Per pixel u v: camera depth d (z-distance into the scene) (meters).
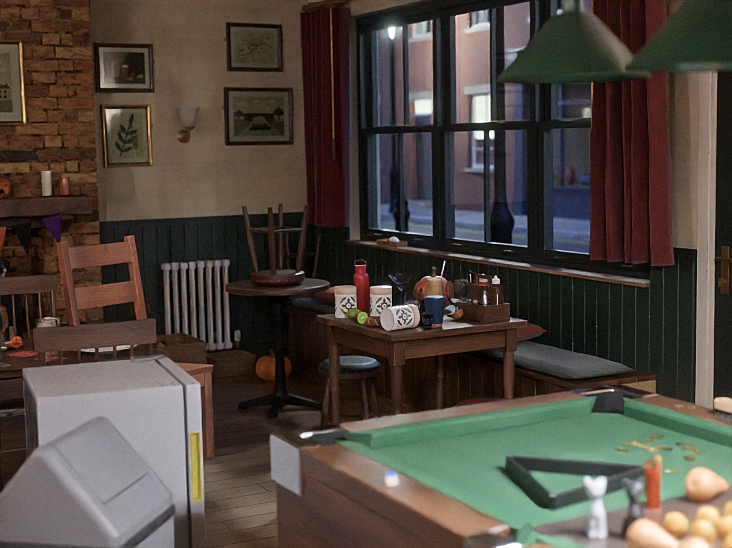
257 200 8.257
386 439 2.925
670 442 2.918
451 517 2.244
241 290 6.563
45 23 7.104
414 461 2.789
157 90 7.852
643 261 5.173
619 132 5.233
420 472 2.554
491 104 6.656
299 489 2.786
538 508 2.417
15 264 7.520
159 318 8.004
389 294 5.381
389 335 4.930
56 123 7.196
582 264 5.927
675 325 5.232
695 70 2.427
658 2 4.954
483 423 3.057
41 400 3.215
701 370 5.086
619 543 2.193
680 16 2.208
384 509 2.409
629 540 2.094
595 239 5.318
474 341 5.186
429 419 3.036
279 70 8.226
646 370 5.423
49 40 7.126
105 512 2.710
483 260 6.504
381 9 7.384
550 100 6.164
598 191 5.308
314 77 7.826
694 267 5.104
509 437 2.997
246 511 4.961
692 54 2.124
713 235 4.990
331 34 7.604
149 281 7.943
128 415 3.303
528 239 6.340
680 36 2.168
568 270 5.922
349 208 7.763
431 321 5.045
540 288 6.104
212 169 8.081
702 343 5.070
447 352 5.122
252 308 8.314
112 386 3.353
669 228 5.043
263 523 4.800
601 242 5.326
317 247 8.211
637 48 5.049
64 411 3.240
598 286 5.687
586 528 2.249
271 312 8.383
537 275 6.121
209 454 5.799
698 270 5.062
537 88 6.174
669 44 2.173
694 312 5.123
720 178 4.935
